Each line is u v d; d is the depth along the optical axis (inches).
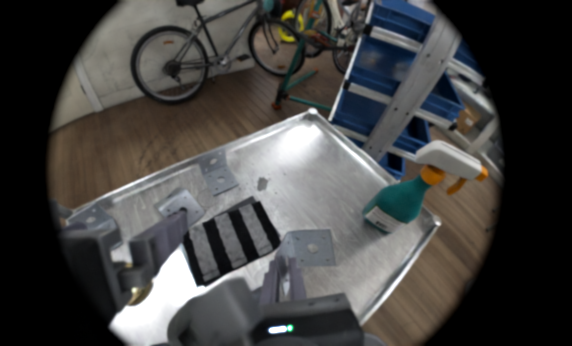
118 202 14.88
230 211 15.37
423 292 41.05
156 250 4.86
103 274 3.43
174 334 8.90
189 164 17.58
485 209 57.92
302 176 18.57
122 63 60.63
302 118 23.44
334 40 52.12
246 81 85.98
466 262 45.97
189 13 62.60
